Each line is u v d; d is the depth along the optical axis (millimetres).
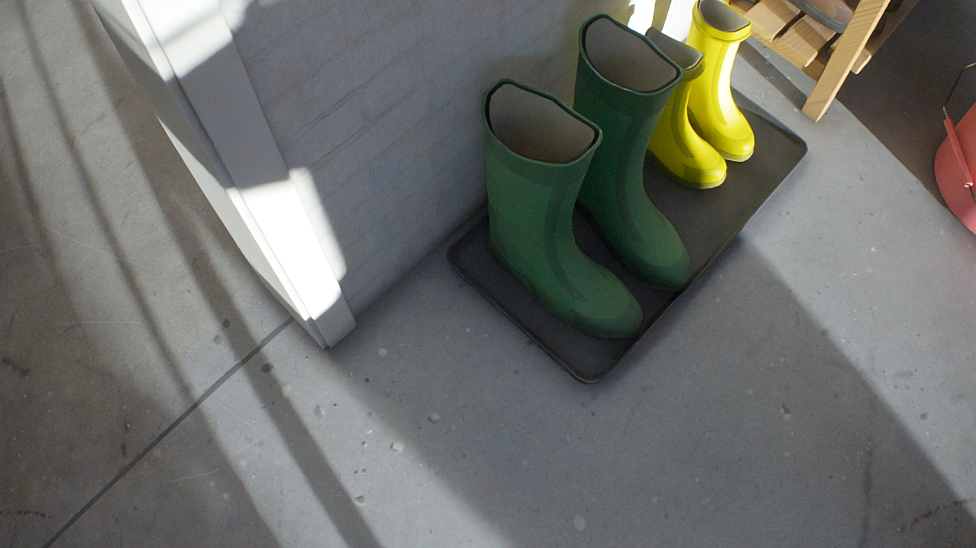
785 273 1147
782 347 1092
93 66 1353
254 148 643
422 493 996
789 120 1287
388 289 1130
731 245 1169
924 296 1131
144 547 950
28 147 1264
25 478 985
